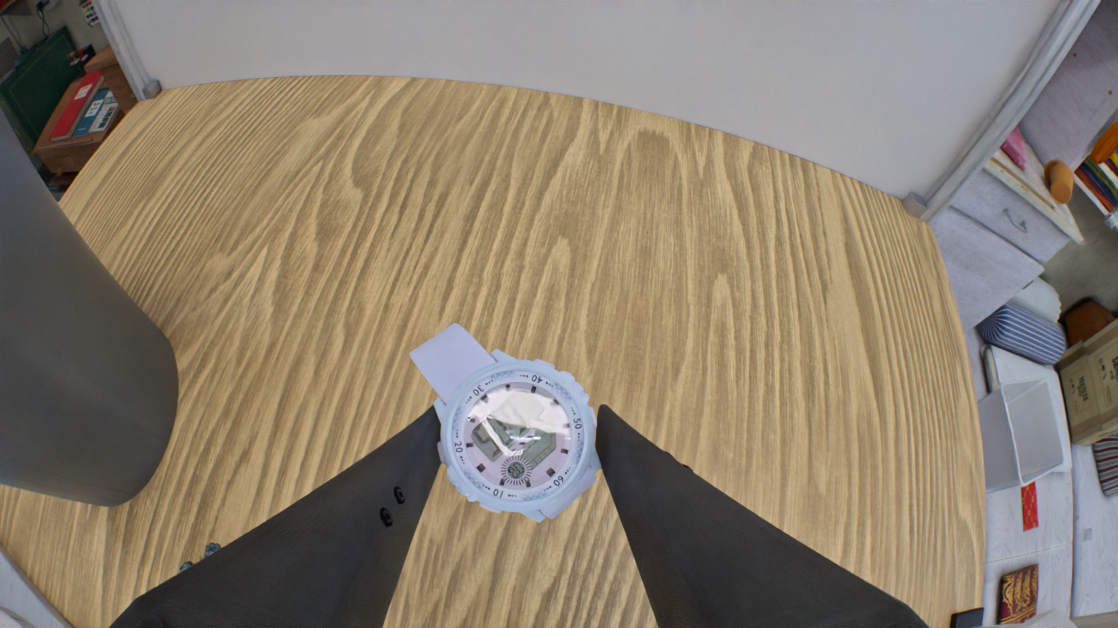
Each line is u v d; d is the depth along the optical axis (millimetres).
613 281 421
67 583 223
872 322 428
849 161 519
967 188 678
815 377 392
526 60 513
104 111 901
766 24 393
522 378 131
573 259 429
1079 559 792
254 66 540
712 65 463
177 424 323
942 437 370
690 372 386
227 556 53
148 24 430
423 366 145
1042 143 670
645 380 379
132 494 280
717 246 452
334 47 514
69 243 192
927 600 289
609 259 432
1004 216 683
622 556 314
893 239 496
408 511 96
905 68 365
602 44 473
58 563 229
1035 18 199
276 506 306
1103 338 913
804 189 513
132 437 262
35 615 178
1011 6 211
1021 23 219
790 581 54
